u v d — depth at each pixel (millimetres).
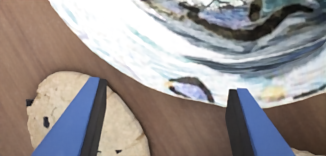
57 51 255
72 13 191
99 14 188
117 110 231
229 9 177
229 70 162
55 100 248
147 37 184
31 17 259
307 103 179
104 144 234
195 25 184
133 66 179
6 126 306
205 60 171
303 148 186
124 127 230
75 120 97
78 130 94
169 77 172
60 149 88
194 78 167
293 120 185
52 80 252
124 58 181
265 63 157
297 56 150
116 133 230
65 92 243
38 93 260
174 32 186
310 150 184
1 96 299
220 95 159
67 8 191
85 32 188
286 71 147
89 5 189
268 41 165
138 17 191
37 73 271
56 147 88
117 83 235
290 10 161
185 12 187
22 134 298
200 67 167
